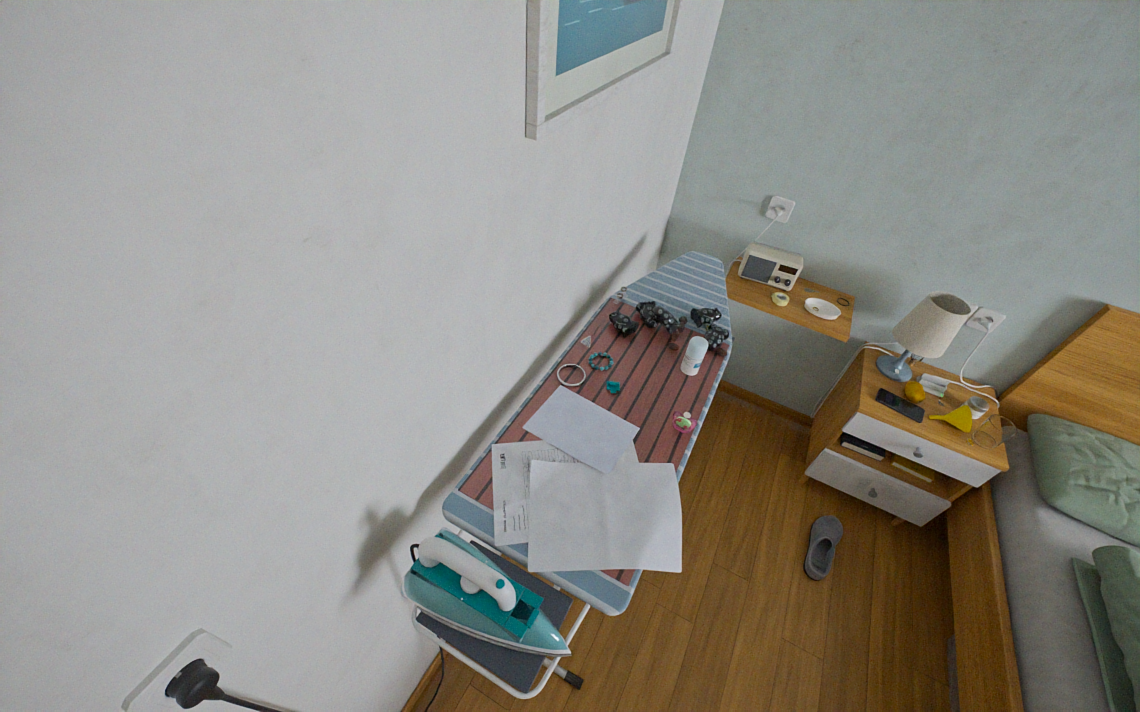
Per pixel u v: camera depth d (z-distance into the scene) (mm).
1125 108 1159
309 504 603
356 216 489
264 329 444
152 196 325
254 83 354
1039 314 1515
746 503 1906
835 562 1772
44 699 395
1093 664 1148
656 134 1309
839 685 1491
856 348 1878
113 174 302
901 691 1497
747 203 1722
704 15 1274
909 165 1429
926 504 1698
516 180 743
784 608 1637
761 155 1601
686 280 1434
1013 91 1230
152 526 421
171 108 315
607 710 1383
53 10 253
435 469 891
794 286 1755
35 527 340
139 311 345
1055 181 1300
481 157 639
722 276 1470
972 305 1578
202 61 320
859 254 1653
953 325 1480
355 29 408
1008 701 1164
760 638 1562
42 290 293
